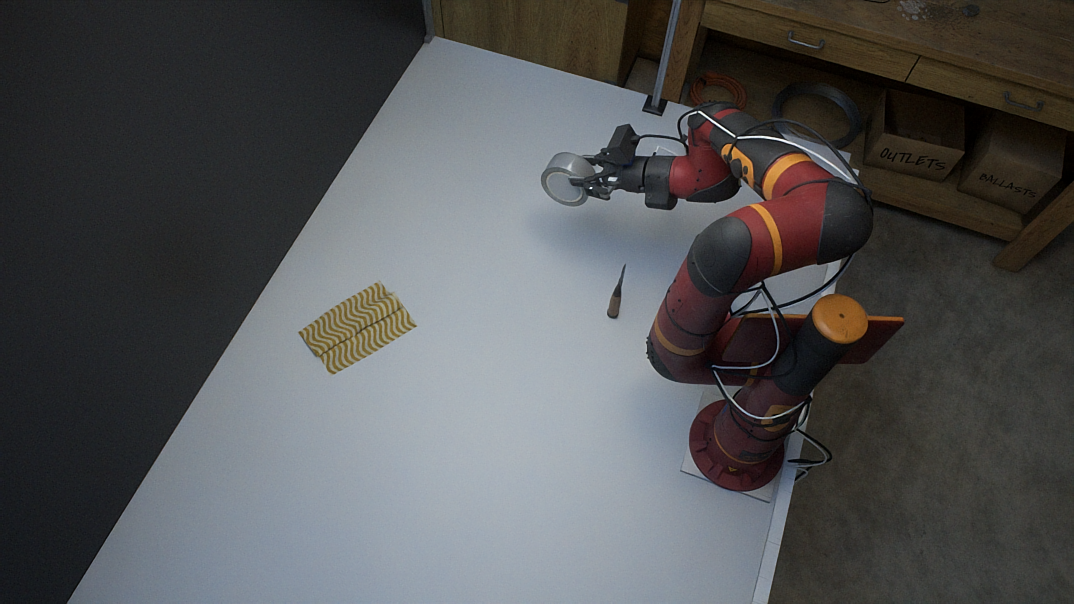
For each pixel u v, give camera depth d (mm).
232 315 1698
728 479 1552
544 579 1472
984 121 2710
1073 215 2439
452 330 1742
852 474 2389
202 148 1403
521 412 1644
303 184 1812
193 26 1269
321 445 1604
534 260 1837
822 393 2527
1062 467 2399
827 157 2003
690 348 1204
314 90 1717
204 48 1315
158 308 1432
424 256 1842
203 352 1632
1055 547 2273
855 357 1223
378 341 1725
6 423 1155
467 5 2909
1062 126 2155
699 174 1367
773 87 2954
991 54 2070
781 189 1058
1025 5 2177
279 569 1478
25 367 1157
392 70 2073
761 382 1305
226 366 1694
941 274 2763
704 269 1002
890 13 2149
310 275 1814
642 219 1899
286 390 1666
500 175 1967
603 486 1564
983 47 2083
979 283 2744
